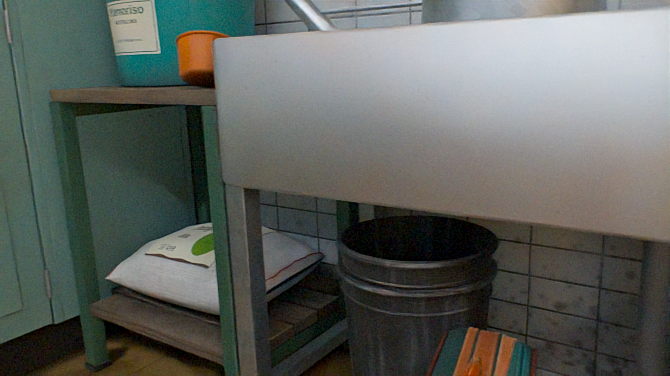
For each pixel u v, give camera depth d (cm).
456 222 80.9
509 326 91.0
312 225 110.2
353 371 76.3
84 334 102.6
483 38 47.4
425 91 51.4
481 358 52.4
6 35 90.4
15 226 94.5
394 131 54.0
